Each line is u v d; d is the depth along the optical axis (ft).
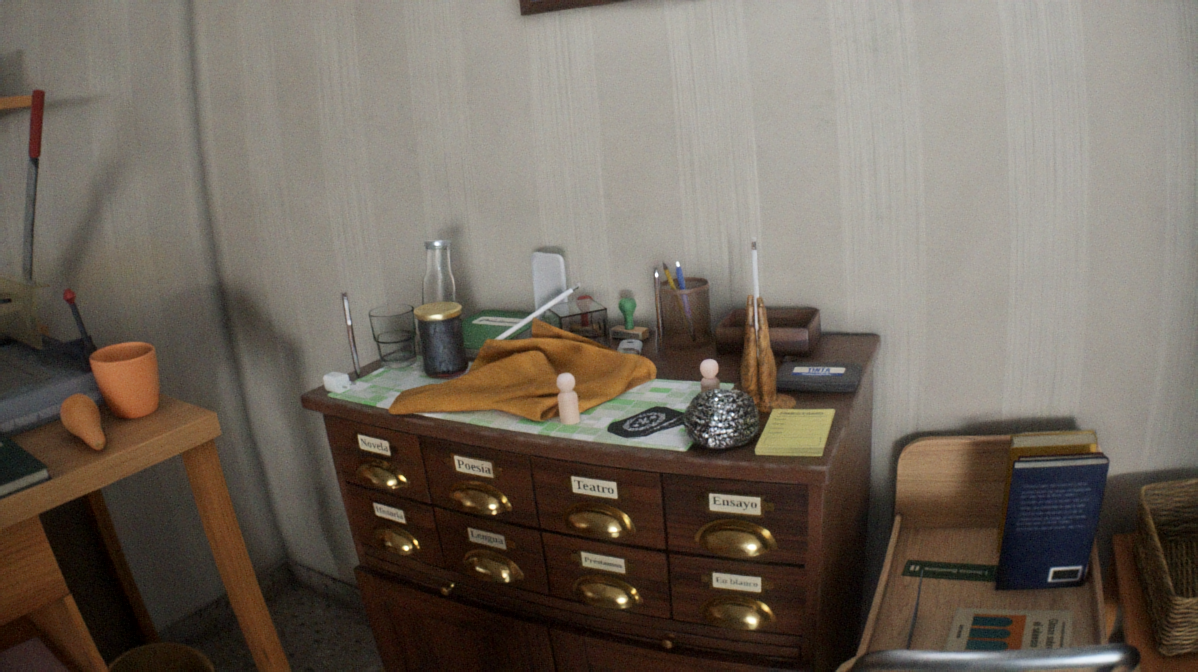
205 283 6.030
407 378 3.864
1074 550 2.859
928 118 3.736
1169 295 3.249
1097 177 3.387
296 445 6.007
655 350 4.080
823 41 3.920
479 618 3.415
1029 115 3.514
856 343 3.815
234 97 5.809
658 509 2.988
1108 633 3.248
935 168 3.746
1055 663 1.651
